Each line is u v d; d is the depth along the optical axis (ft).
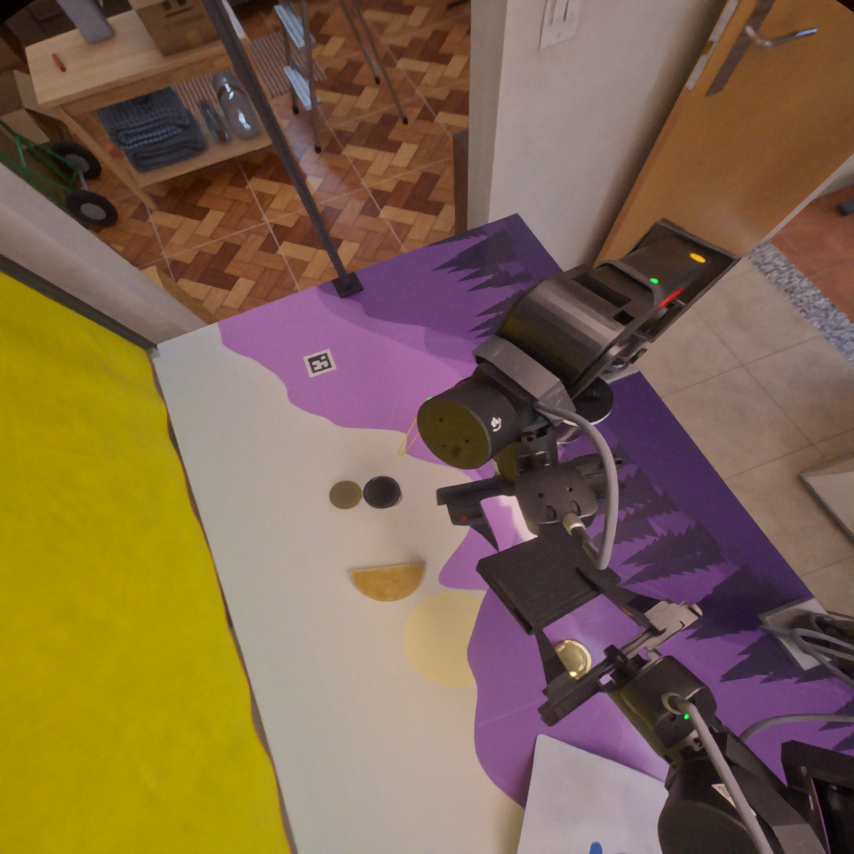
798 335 5.452
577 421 0.677
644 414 2.501
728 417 5.180
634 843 1.723
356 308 2.888
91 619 1.571
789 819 0.698
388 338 2.794
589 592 1.227
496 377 0.811
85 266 2.778
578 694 1.058
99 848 1.283
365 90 7.534
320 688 2.171
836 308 5.531
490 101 2.862
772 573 2.184
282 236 6.625
